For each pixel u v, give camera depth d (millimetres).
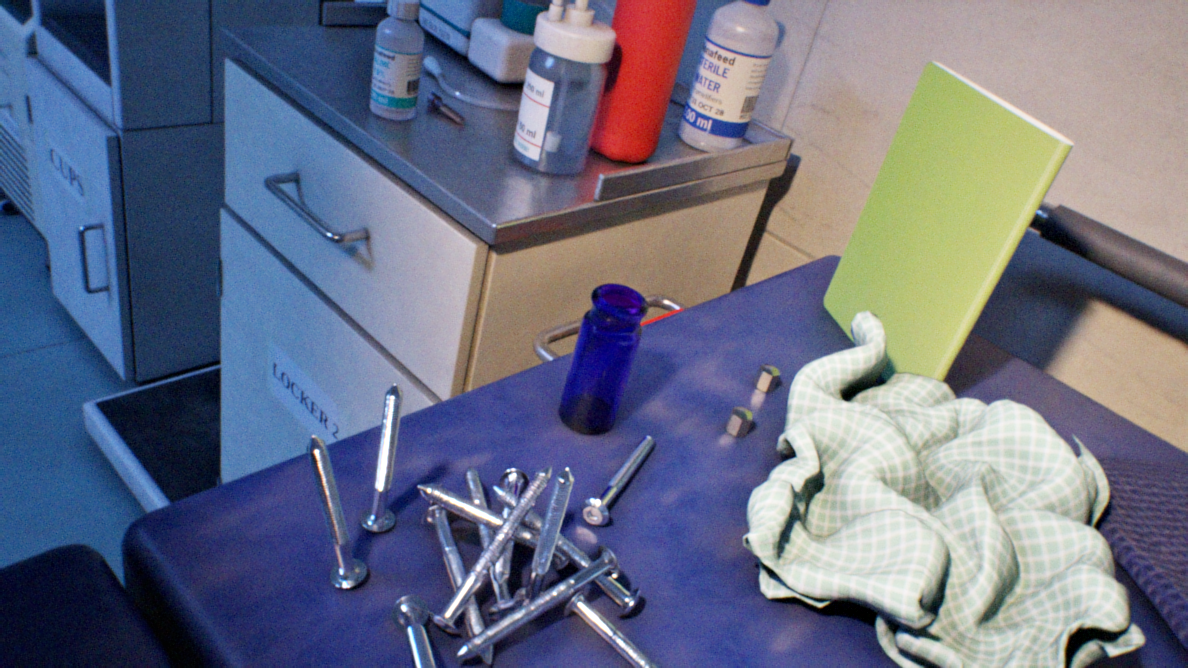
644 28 778
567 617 422
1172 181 800
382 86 794
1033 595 456
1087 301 873
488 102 907
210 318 1646
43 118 1510
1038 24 839
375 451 484
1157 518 585
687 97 1037
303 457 470
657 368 615
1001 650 441
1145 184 814
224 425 1162
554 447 521
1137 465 644
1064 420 688
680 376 614
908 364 651
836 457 517
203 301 1615
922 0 905
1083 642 443
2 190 1907
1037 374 740
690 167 843
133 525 413
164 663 361
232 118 932
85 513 1378
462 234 720
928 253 634
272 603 391
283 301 955
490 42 936
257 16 1406
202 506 426
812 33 995
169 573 395
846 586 435
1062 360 904
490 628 388
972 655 444
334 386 926
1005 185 571
